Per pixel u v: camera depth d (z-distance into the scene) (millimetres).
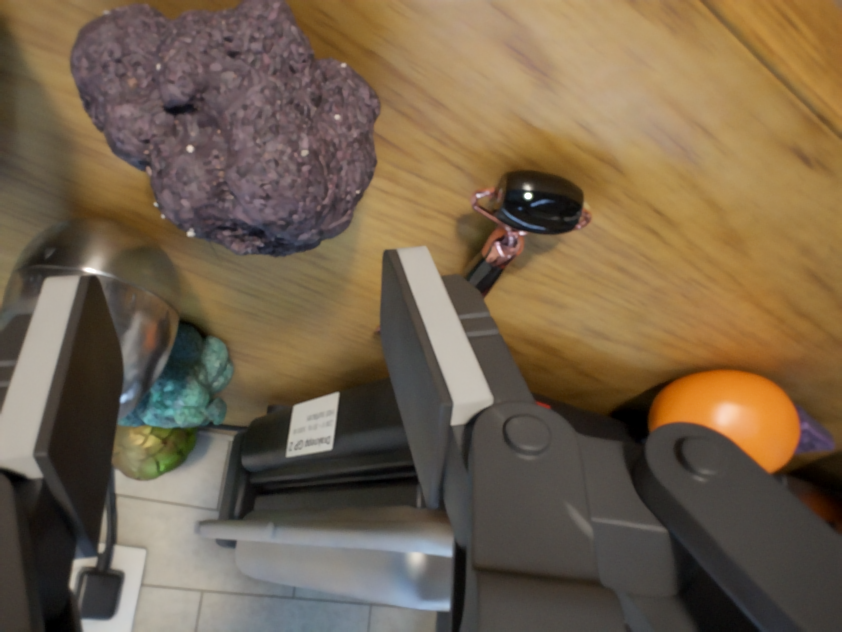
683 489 68
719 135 164
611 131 168
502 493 67
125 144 130
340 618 694
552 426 74
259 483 478
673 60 143
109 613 535
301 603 672
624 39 139
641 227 210
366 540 292
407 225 224
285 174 124
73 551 81
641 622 78
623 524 70
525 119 167
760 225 200
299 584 384
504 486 68
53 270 214
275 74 125
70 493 78
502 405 76
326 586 353
